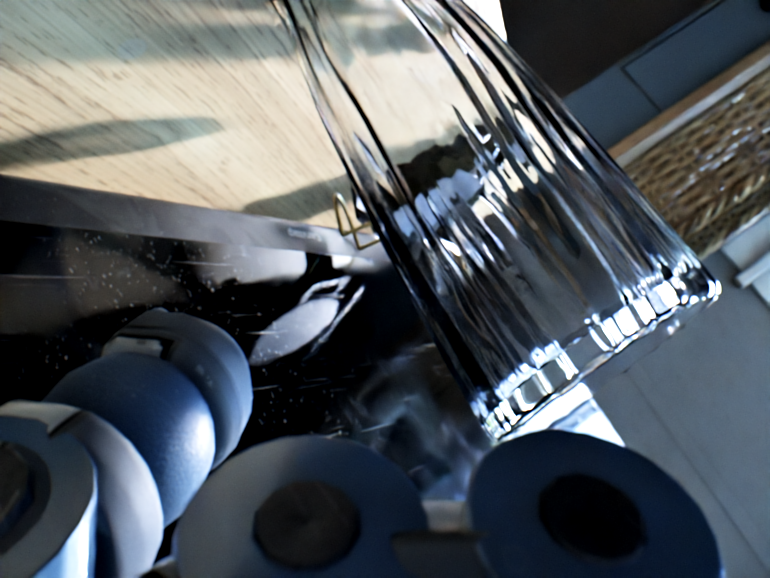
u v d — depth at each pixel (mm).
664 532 67
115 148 344
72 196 255
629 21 1600
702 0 1594
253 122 388
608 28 1601
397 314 390
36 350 201
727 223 1271
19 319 203
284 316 306
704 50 1089
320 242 378
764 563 1147
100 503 82
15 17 262
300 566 59
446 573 61
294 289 327
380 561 61
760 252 1339
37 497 76
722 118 1071
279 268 329
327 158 458
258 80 364
